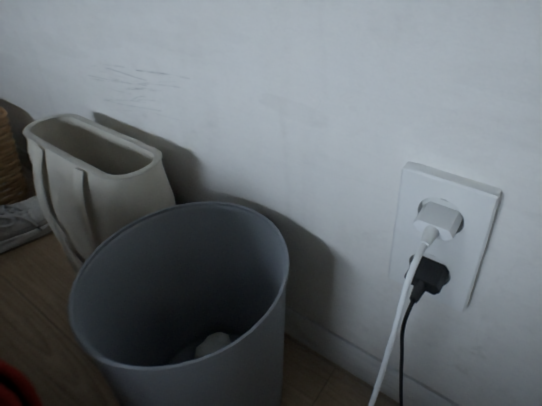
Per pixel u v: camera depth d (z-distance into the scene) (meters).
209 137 0.515
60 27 0.613
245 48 0.410
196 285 0.562
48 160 0.547
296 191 0.463
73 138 0.652
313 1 0.341
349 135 0.382
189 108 0.512
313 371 0.569
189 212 0.506
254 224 0.494
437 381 0.467
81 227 0.565
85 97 0.666
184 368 0.321
